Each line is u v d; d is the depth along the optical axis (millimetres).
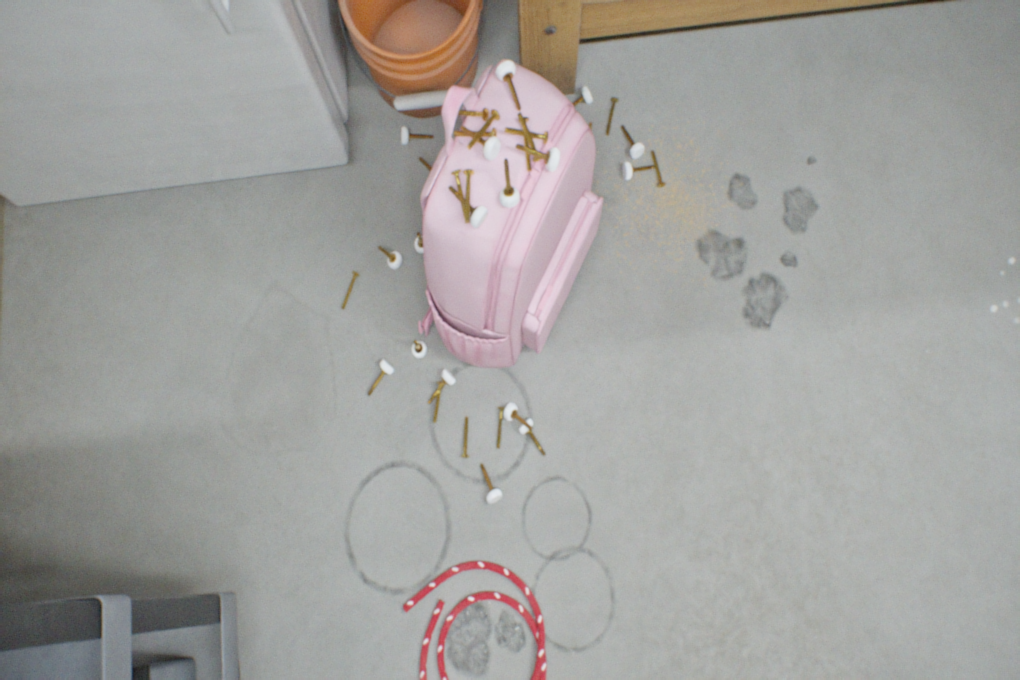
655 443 1348
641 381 1365
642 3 1248
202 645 1189
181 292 1416
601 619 1305
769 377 1359
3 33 994
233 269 1419
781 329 1372
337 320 1399
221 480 1361
